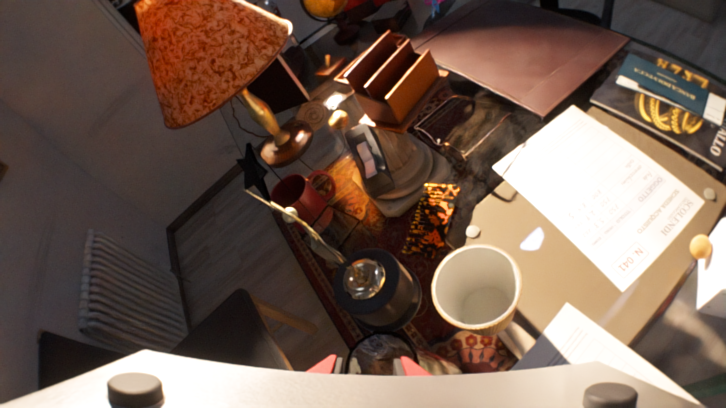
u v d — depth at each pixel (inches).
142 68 64.42
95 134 66.10
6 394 22.18
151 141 74.68
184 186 85.85
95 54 56.96
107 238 55.53
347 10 43.59
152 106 70.33
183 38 20.60
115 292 48.54
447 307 16.09
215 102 22.40
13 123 49.89
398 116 28.14
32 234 42.29
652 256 14.81
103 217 65.36
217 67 21.66
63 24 49.41
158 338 49.87
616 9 66.31
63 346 28.95
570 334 15.08
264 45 22.86
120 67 61.59
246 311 39.47
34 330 32.41
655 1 61.53
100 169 70.97
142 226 78.67
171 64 21.34
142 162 76.18
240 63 22.07
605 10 29.39
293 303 60.71
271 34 23.44
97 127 65.56
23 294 34.08
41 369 24.21
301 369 52.61
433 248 21.26
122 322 48.29
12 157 45.71
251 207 81.40
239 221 80.52
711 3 45.94
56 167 58.44
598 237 17.00
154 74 22.60
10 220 38.70
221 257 76.29
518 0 80.24
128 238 69.61
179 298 65.69
